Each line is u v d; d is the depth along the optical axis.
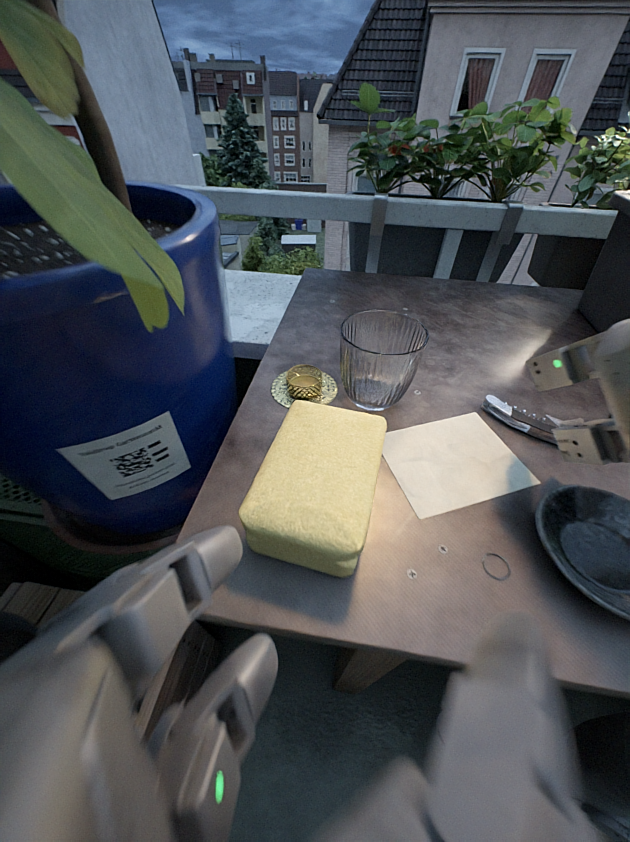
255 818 0.650
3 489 0.547
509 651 0.069
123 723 0.060
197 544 0.131
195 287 0.288
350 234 0.698
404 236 0.680
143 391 0.291
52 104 0.197
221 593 0.224
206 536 0.139
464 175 0.627
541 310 0.527
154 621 0.092
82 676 0.058
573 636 0.210
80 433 0.284
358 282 0.589
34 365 0.228
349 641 0.206
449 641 0.207
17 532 0.578
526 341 0.460
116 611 0.087
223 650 0.844
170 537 0.452
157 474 0.371
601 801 0.392
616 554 0.243
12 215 0.396
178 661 0.589
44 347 0.223
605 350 0.183
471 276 0.720
